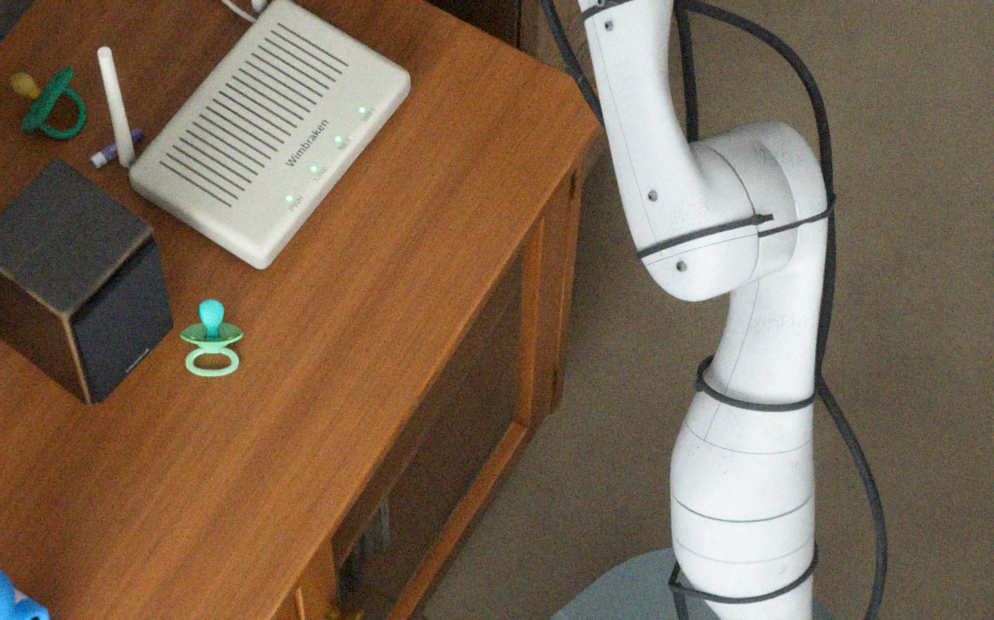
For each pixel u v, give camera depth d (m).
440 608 2.483
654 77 1.567
